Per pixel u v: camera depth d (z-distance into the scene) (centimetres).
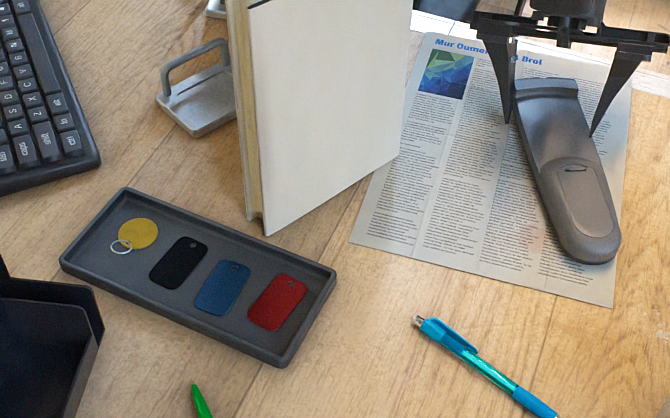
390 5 59.5
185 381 57.5
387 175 71.1
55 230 66.5
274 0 51.3
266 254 64.6
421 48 83.1
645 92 79.2
